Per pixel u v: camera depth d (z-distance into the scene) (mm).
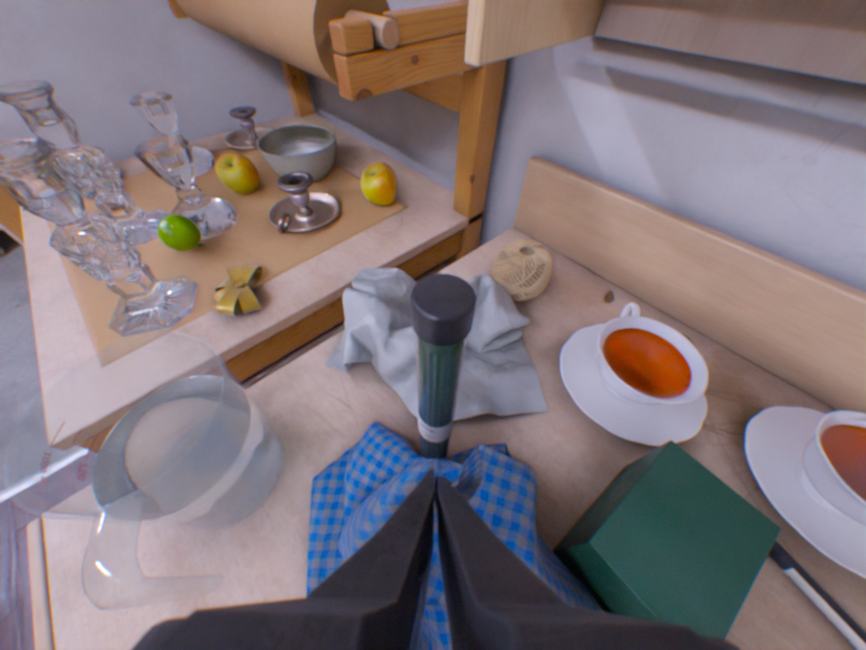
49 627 247
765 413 332
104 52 664
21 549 1015
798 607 252
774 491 290
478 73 425
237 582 263
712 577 201
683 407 342
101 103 701
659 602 194
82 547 278
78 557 274
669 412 341
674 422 332
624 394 325
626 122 384
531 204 513
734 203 347
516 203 566
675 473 239
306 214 578
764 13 261
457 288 138
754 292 352
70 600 257
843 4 233
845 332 314
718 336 403
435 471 109
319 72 379
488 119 473
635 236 417
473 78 434
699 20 288
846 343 317
